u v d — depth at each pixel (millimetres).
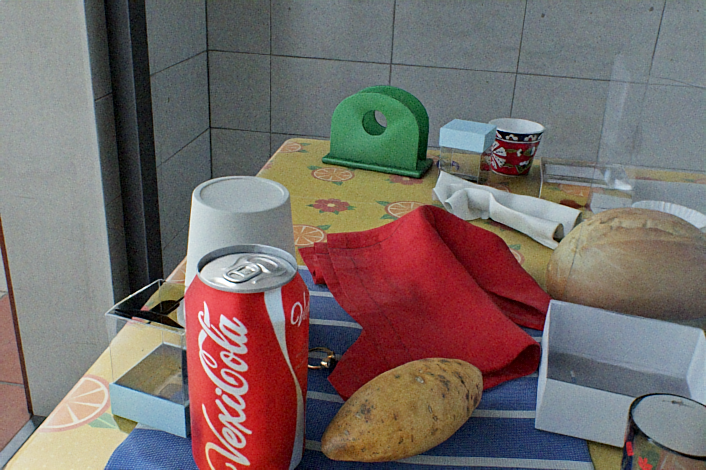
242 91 1810
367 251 615
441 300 542
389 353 478
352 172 862
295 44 1742
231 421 342
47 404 1532
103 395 437
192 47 1677
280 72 1776
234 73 1794
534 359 483
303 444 378
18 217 1353
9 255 1391
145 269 1435
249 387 334
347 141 876
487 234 605
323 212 737
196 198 443
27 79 1237
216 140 1873
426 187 825
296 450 369
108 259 1360
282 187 469
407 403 371
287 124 1827
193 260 453
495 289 565
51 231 1355
